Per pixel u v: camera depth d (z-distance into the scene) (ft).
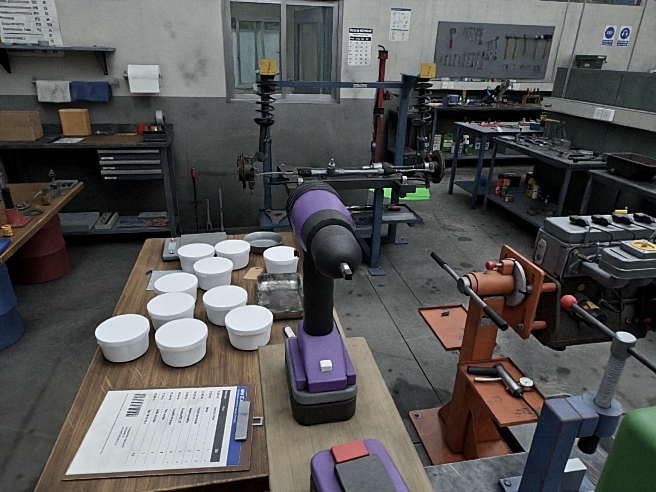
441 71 22.307
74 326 9.047
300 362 1.695
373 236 11.425
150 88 11.614
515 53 22.549
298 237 1.489
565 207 14.707
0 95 11.610
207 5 11.676
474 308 5.548
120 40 11.623
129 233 13.574
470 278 5.292
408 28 21.256
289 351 1.810
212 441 2.807
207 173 13.417
